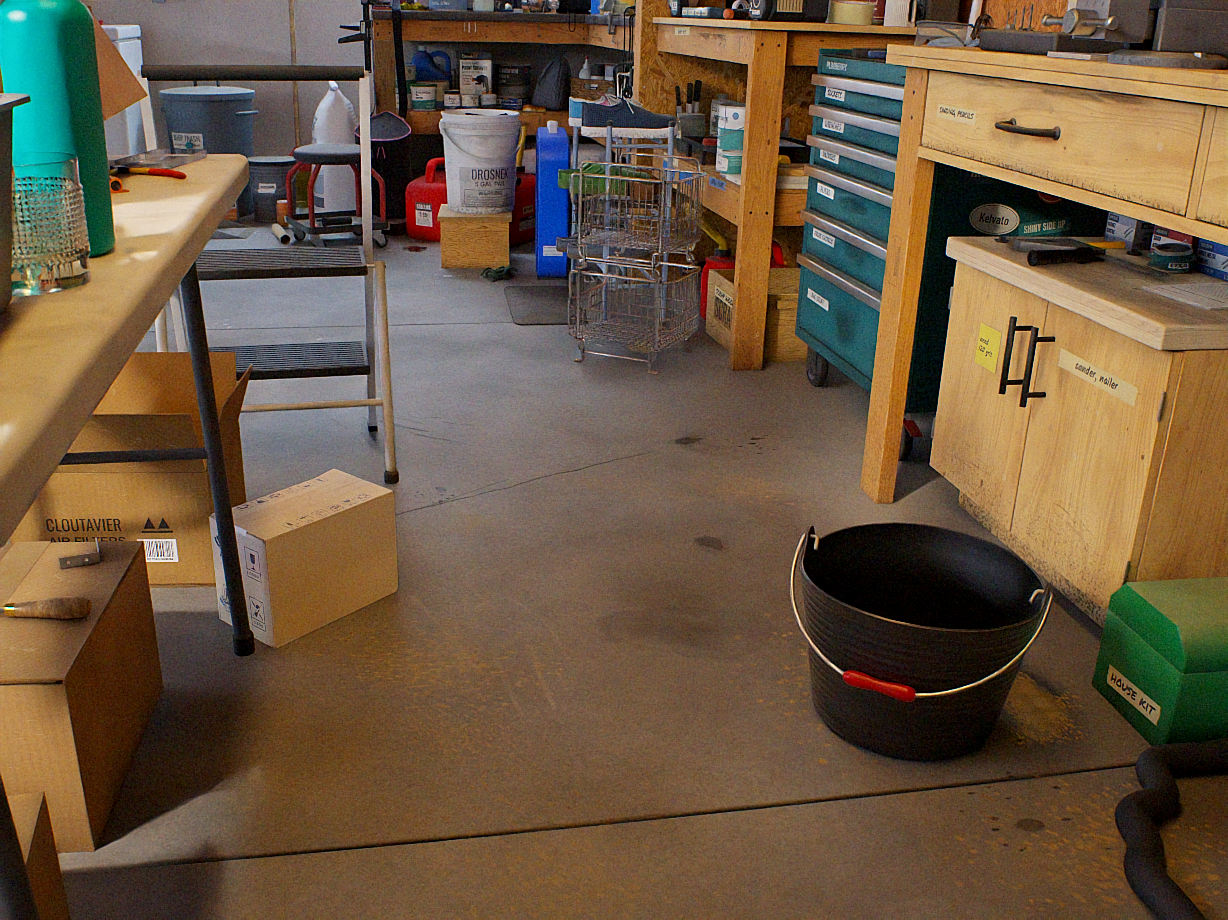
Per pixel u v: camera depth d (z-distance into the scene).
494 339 3.494
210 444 1.641
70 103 0.892
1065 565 1.882
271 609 1.763
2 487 0.525
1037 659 1.820
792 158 3.572
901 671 1.486
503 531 2.218
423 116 5.150
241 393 2.053
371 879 1.321
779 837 1.410
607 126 3.433
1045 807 1.473
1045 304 1.907
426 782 1.493
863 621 1.481
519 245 4.886
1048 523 1.927
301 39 5.500
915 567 1.749
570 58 5.765
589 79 5.247
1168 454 1.656
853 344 2.749
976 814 1.458
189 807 1.429
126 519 1.915
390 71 5.055
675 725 1.629
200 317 1.579
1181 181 1.423
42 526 1.907
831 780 1.519
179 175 1.362
